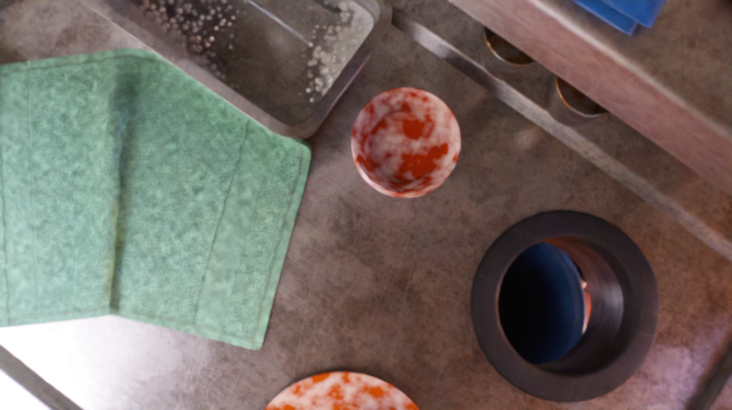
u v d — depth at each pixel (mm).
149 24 686
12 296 715
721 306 723
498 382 713
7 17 757
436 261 727
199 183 730
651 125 219
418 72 752
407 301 722
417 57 754
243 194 729
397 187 686
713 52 196
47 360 713
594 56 204
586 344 838
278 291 723
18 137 735
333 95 645
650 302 712
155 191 729
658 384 713
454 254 728
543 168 740
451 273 726
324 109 644
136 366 713
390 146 710
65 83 743
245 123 739
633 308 717
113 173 713
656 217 734
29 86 742
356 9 690
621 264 719
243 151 735
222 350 715
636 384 713
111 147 714
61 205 727
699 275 727
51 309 712
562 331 1155
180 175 731
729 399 692
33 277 718
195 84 741
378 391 690
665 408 710
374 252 728
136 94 740
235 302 717
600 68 208
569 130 726
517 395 711
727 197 717
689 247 730
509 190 737
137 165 732
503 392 712
